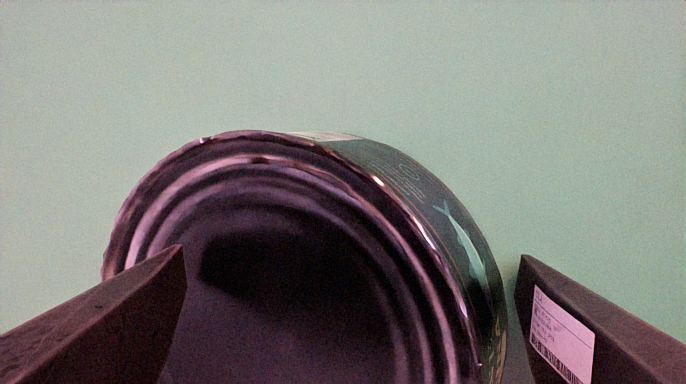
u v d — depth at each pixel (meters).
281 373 0.103
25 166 0.176
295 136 0.091
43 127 0.169
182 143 0.144
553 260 0.105
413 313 0.088
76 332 0.071
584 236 0.102
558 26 0.099
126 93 0.151
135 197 0.110
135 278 0.088
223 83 0.136
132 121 0.152
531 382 0.110
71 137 0.164
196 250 0.108
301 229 0.096
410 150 0.116
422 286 0.086
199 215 0.106
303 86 0.125
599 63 0.097
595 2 0.096
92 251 0.167
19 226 0.181
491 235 0.110
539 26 0.101
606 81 0.097
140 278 0.088
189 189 0.106
